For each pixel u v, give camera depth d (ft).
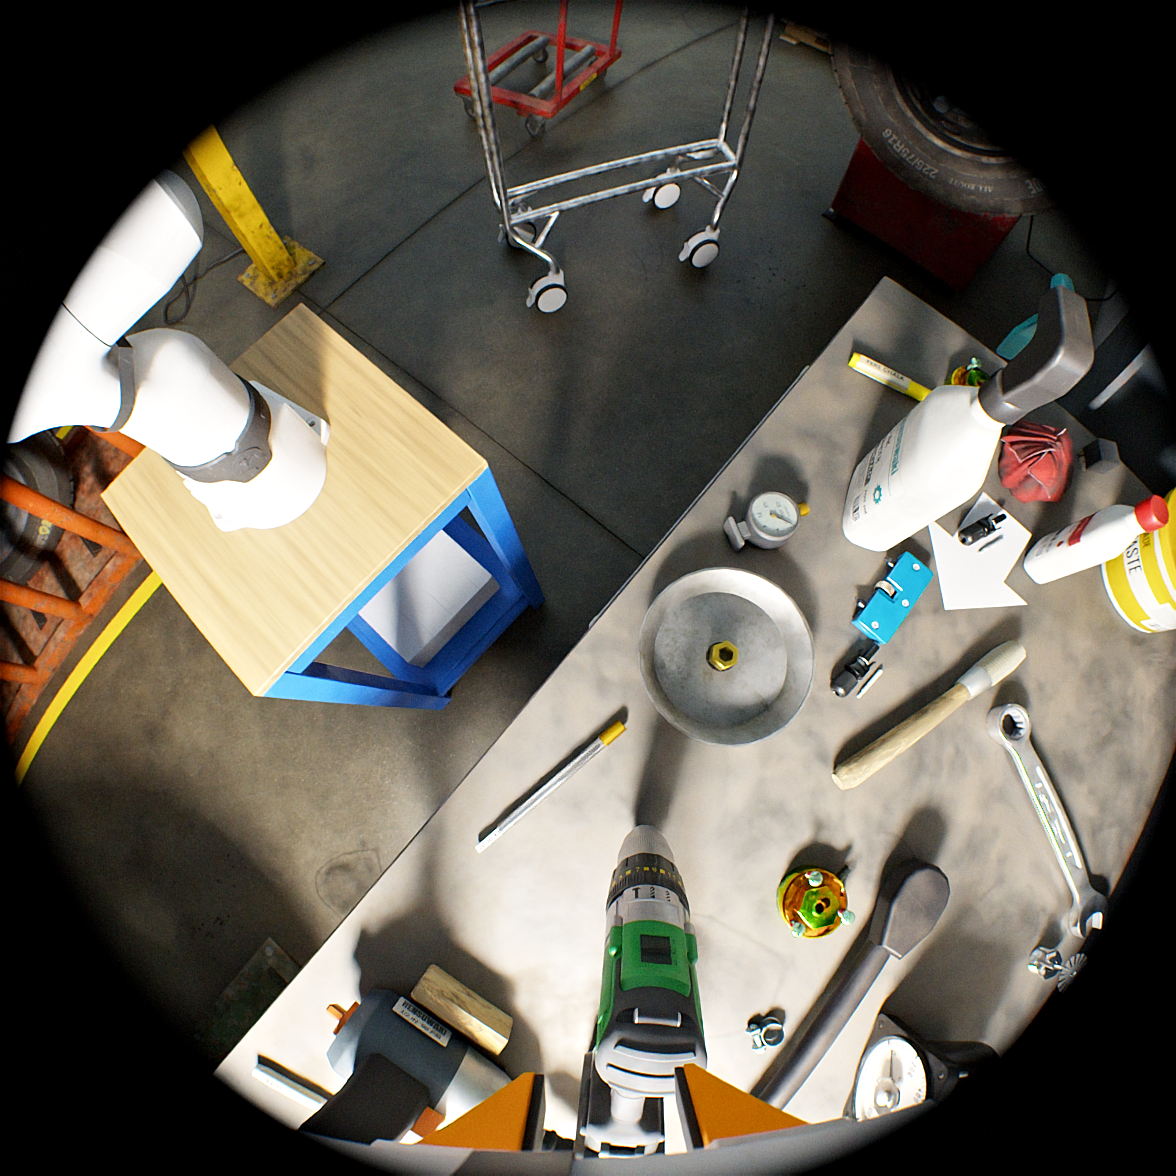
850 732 1.533
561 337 5.258
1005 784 1.493
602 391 5.116
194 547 2.032
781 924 1.413
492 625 4.100
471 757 4.348
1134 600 1.520
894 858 1.450
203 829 4.187
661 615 1.567
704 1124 0.248
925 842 1.459
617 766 1.512
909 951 1.388
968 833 1.462
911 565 1.597
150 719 4.394
